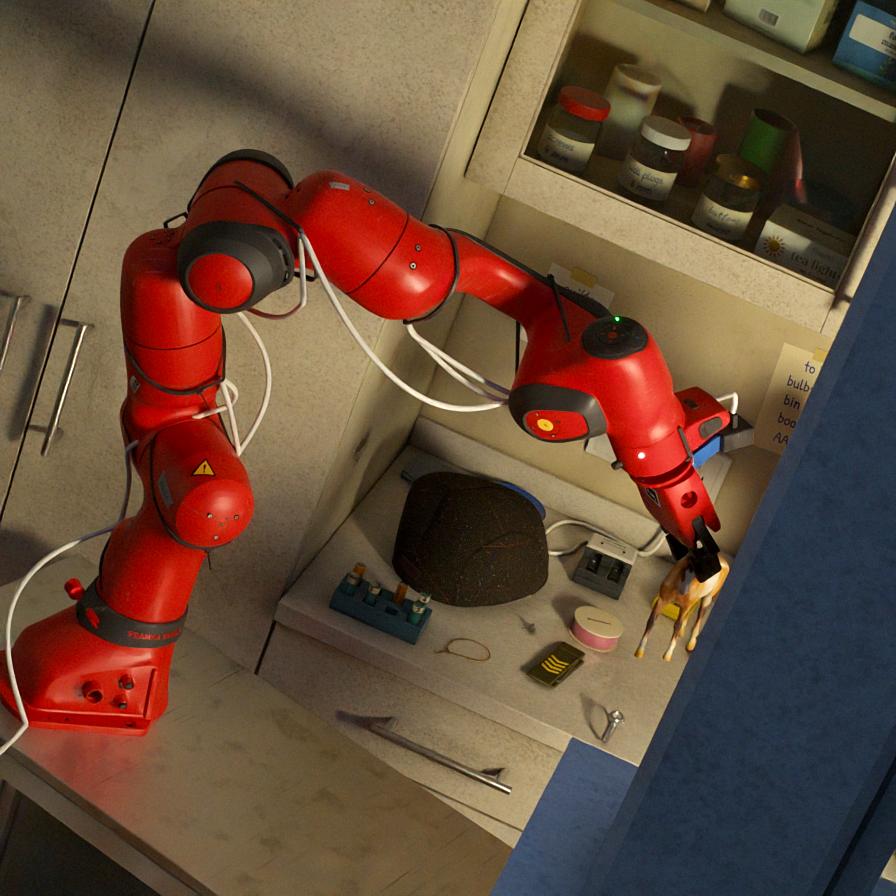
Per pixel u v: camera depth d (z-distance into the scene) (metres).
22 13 3.087
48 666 2.924
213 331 2.757
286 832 2.907
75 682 2.931
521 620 3.424
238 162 2.712
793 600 0.704
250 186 2.668
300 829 2.921
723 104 3.438
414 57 2.965
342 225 2.630
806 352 3.543
